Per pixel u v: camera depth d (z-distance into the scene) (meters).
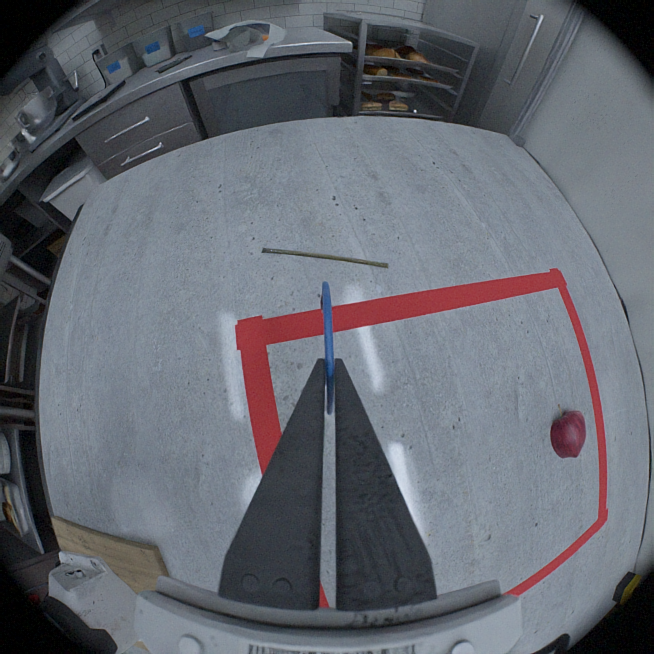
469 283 0.316
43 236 0.709
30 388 0.669
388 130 0.445
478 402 0.263
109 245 0.340
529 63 0.403
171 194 0.375
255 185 0.373
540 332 0.294
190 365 0.275
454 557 0.196
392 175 0.386
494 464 0.236
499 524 0.207
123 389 0.260
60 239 0.895
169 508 0.213
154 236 0.341
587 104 0.217
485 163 0.425
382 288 0.310
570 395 0.260
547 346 0.286
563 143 0.355
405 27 0.415
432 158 0.413
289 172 0.384
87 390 0.255
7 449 0.343
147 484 0.221
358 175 0.382
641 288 0.260
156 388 0.264
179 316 0.295
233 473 0.236
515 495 0.219
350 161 0.396
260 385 0.269
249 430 0.253
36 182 0.500
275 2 0.503
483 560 0.189
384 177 0.383
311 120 0.455
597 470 0.212
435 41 0.659
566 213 0.396
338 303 0.303
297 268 0.318
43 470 0.199
